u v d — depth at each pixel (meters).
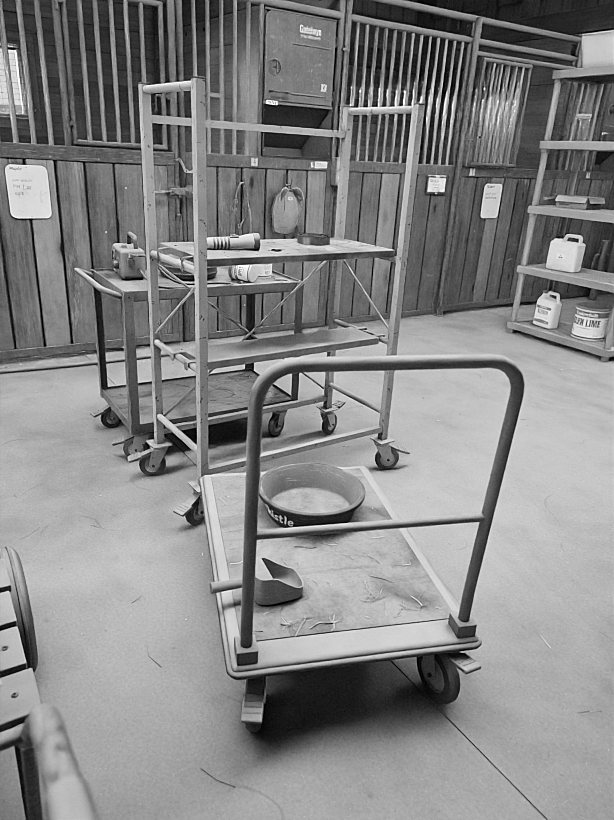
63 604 1.915
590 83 4.747
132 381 2.603
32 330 3.877
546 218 6.035
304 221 4.717
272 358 2.372
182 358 2.264
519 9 7.706
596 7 6.726
